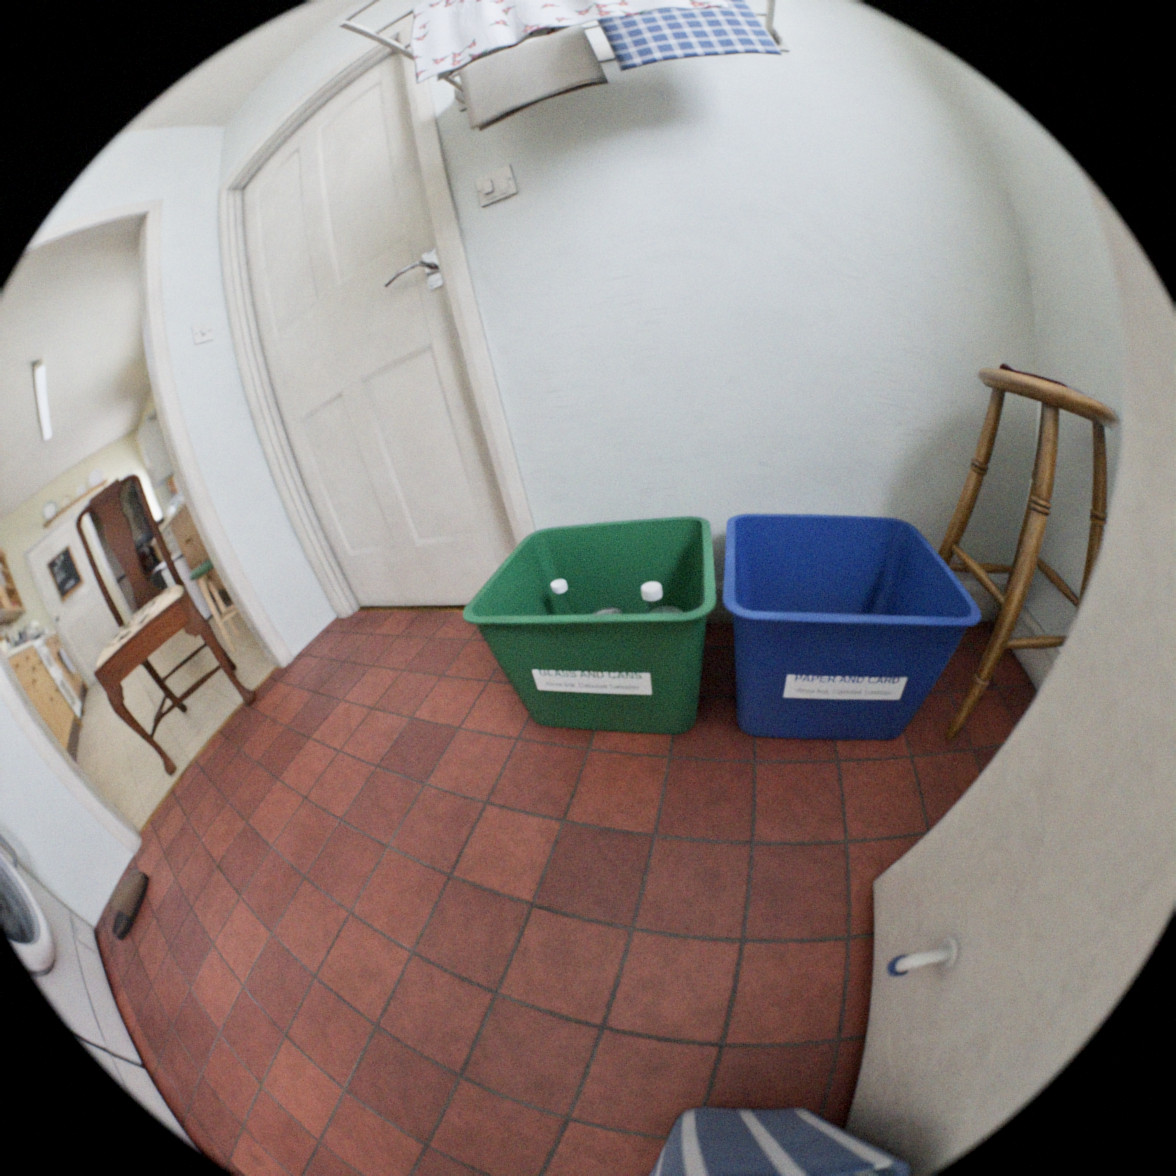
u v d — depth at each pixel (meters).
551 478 0.844
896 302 0.398
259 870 0.491
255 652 1.353
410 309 0.716
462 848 0.549
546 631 0.575
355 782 0.695
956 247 0.251
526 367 0.705
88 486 1.744
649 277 0.536
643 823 0.542
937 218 0.231
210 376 0.742
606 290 0.572
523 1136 0.140
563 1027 0.290
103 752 0.849
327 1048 0.213
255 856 0.520
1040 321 0.215
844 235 0.359
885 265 0.361
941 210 0.212
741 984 0.299
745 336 0.555
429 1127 0.133
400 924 0.430
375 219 0.561
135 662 0.641
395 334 0.764
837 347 0.503
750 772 0.570
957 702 0.519
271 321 0.777
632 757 0.655
